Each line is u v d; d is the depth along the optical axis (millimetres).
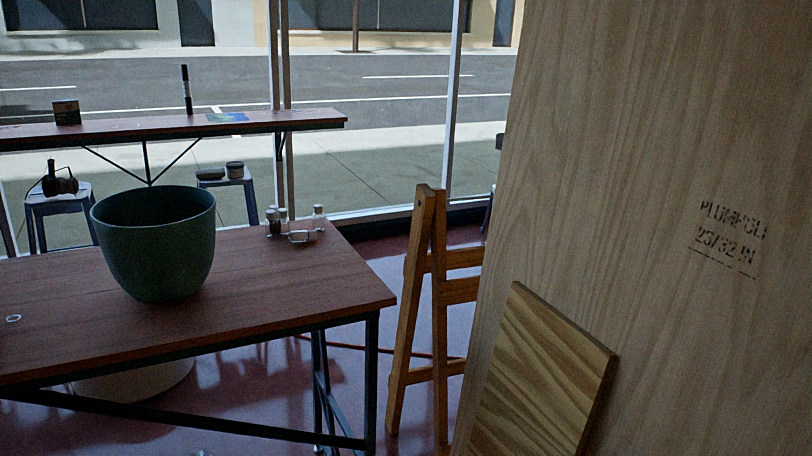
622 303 993
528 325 1206
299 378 2797
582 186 1062
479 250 2126
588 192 1049
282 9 3536
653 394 942
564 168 1103
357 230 4358
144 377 2543
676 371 897
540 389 1170
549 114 1131
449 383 2816
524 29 1181
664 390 921
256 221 3409
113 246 1278
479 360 1439
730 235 797
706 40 807
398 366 2240
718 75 795
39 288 1433
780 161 724
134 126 3127
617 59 961
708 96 812
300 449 2358
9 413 2442
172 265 1321
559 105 1102
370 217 4382
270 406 2596
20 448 2259
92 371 1198
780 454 747
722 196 804
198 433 2410
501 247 1316
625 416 1003
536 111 1167
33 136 2851
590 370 1046
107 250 1298
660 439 934
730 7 768
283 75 3696
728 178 794
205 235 1371
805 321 709
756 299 768
